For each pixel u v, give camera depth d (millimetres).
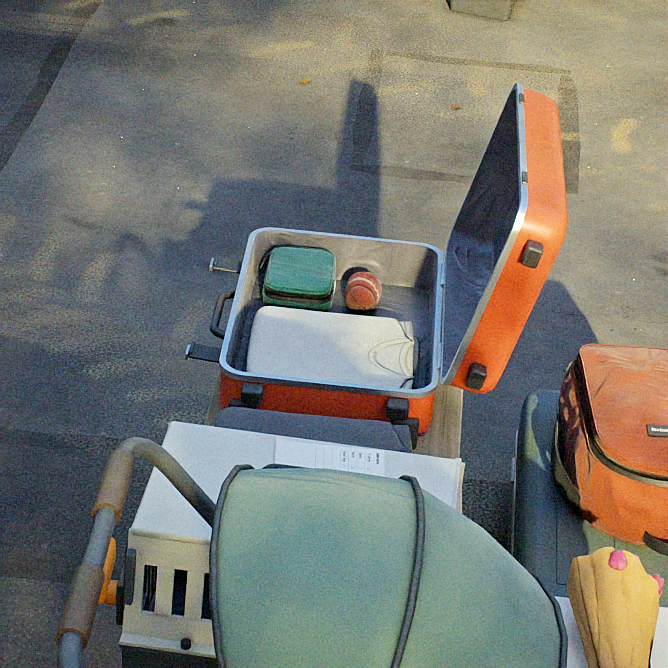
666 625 2770
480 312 2828
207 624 2312
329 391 2929
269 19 5825
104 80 5304
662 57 5804
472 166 4997
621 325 4303
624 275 4520
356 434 2828
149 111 5142
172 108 5172
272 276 3236
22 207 4580
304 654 1702
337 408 2945
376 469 2421
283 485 1858
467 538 1860
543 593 1928
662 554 3099
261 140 5035
